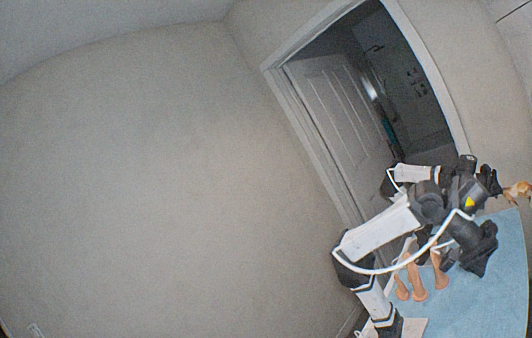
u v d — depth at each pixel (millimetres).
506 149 764
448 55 807
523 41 370
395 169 811
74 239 674
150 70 1111
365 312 1618
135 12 934
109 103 925
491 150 827
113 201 849
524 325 246
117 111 948
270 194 1420
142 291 809
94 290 661
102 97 902
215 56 1431
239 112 1439
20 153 543
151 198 974
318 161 1553
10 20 233
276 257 1317
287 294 1284
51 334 395
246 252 1209
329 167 1594
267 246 1302
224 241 1150
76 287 605
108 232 795
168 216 1004
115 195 862
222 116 1351
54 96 710
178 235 1009
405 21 853
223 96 1392
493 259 573
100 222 782
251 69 1592
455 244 804
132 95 1017
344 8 1031
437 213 362
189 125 1200
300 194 1575
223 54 1480
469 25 668
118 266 778
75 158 762
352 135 1788
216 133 1296
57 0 438
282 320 1203
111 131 911
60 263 589
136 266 833
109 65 947
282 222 1417
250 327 1071
